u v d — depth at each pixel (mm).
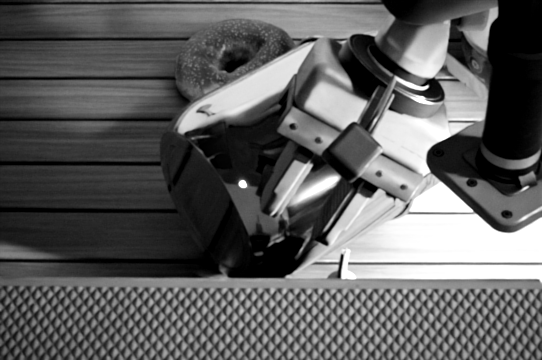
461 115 1186
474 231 1094
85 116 1189
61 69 1231
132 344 475
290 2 1296
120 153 1157
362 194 892
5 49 1251
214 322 481
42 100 1204
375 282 494
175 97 1205
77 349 473
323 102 857
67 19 1280
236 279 499
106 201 1120
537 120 646
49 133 1174
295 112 862
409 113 852
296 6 1290
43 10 1290
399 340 475
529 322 480
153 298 489
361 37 881
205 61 1201
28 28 1272
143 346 474
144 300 488
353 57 853
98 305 487
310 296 489
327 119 863
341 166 783
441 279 498
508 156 659
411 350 472
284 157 909
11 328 479
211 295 489
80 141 1167
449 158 684
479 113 1188
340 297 488
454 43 1252
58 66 1234
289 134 869
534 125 647
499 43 620
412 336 476
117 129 1177
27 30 1270
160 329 479
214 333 478
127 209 1114
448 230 1095
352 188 892
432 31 839
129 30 1268
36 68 1233
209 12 1285
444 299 487
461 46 1249
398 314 483
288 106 868
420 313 483
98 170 1144
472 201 666
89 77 1225
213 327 480
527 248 1081
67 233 1096
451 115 1187
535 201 664
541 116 646
